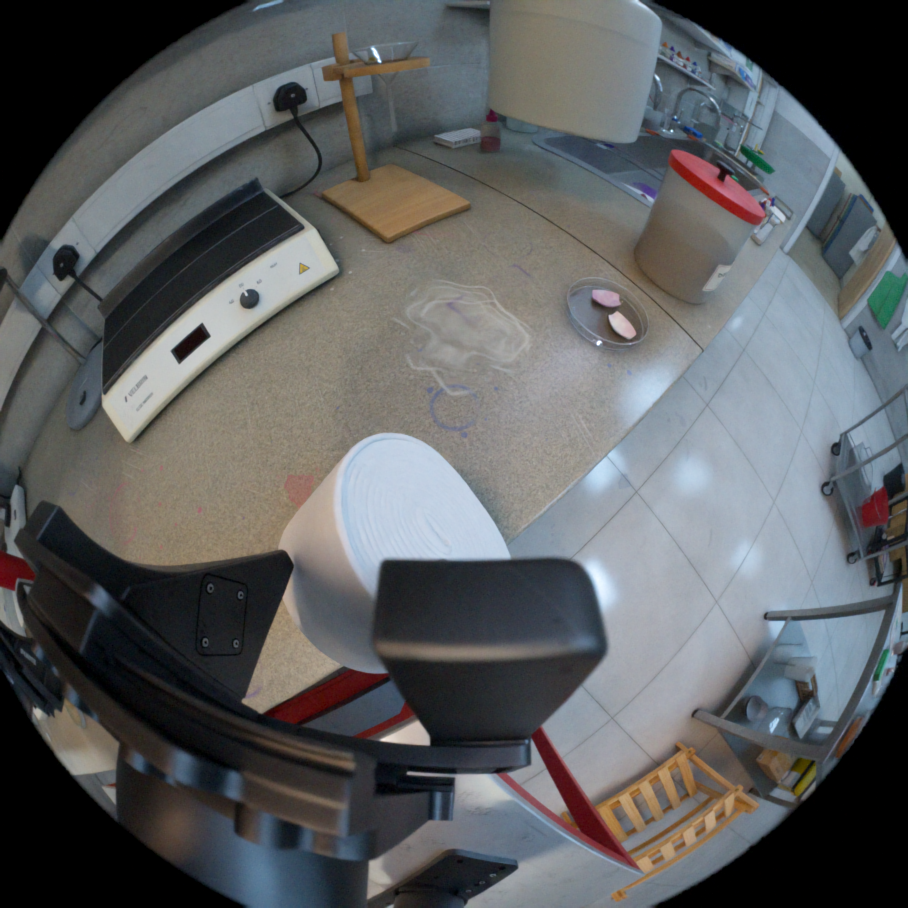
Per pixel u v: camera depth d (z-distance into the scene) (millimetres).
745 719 665
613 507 1167
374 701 762
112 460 294
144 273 306
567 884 103
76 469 291
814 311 1617
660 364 316
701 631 994
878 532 863
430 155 466
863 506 882
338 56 189
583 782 818
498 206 401
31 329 186
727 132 860
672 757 736
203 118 201
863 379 1420
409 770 78
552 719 932
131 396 271
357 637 134
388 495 154
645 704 919
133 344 267
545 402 303
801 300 1638
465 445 291
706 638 981
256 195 346
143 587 62
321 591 135
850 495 926
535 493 278
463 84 410
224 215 336
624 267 363
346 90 252
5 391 172
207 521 272
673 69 390
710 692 895
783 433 1246
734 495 1160
